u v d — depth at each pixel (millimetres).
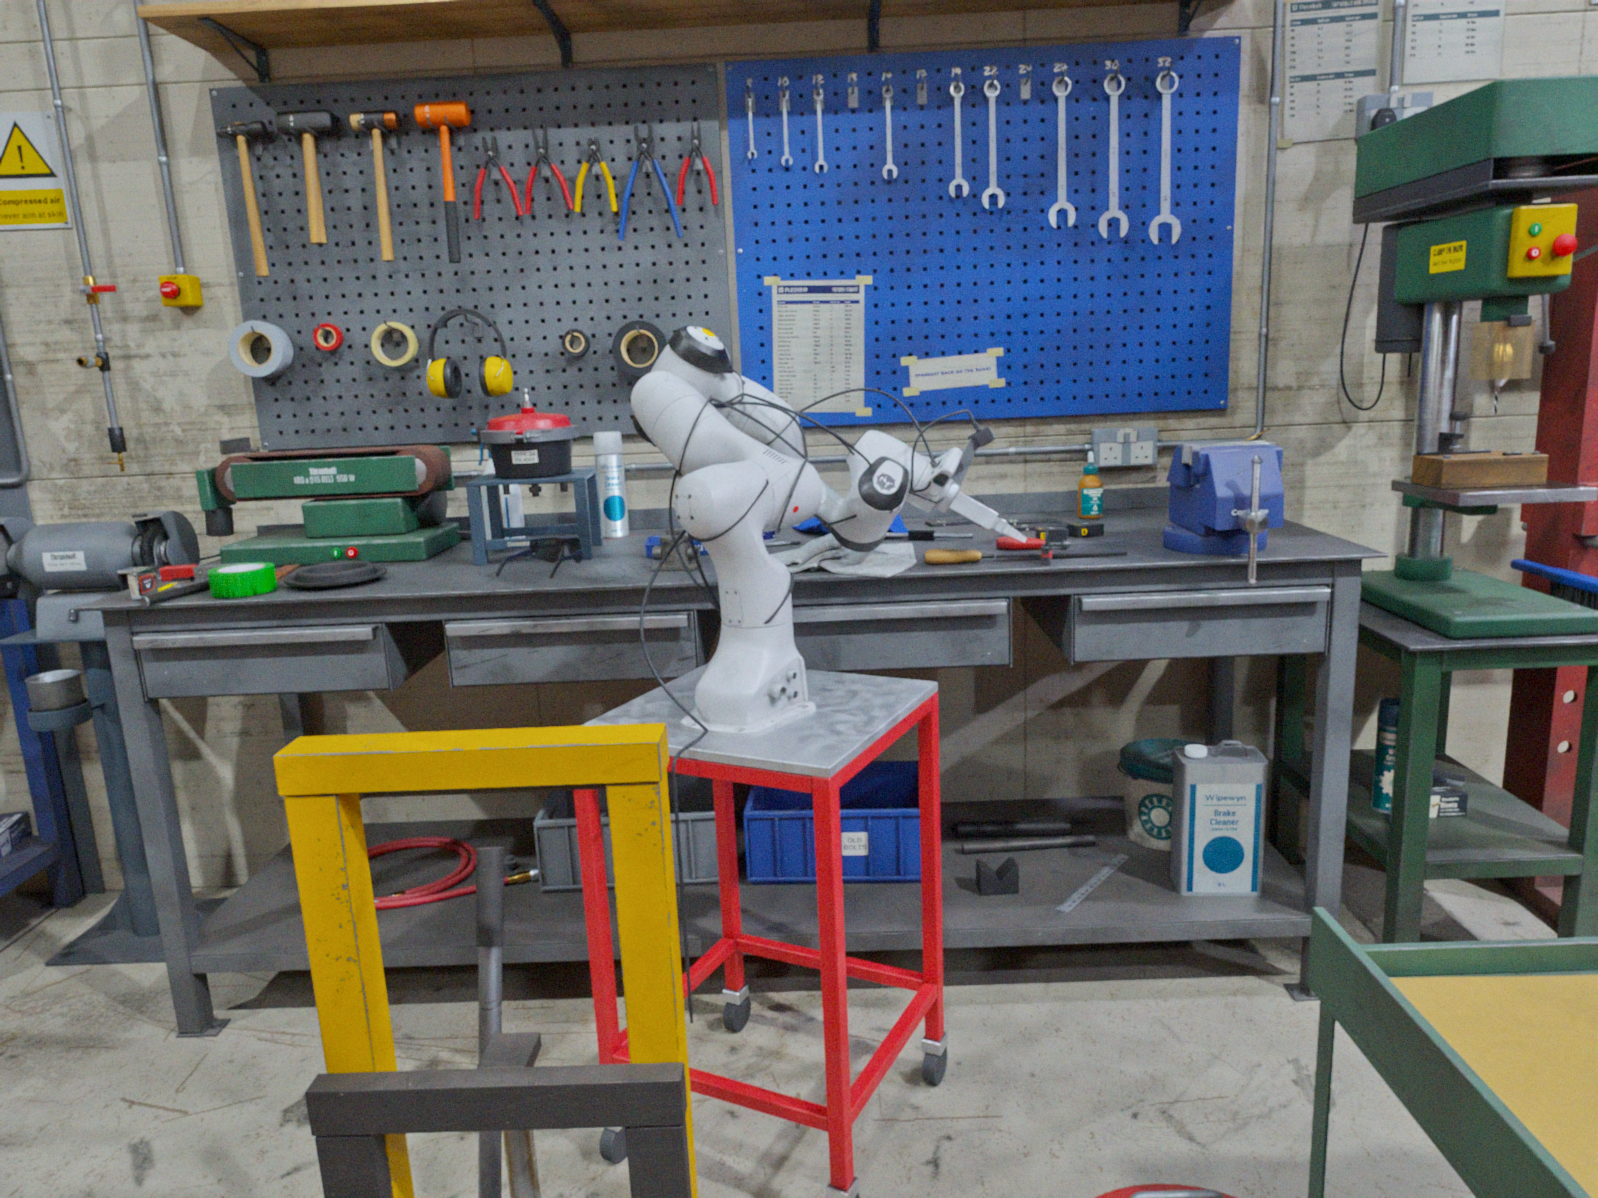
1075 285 2537
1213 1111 1896
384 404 2614
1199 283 2533
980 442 1946
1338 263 2543
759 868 2389
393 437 2630
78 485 2690
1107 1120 1886
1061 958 2393
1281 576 2018
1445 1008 1101
